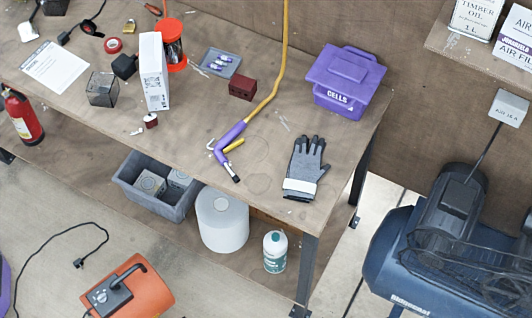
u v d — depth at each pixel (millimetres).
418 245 2180
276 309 2629
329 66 1946
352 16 1950
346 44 2060
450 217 2029
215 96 2084
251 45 2196
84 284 2671
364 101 1898
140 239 2784
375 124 2033
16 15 2275
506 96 1847
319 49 2143
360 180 2513
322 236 2616
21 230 2795
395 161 2420
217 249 2548
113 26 2241
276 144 1992
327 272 2714
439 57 1901
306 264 2139
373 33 1962
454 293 2084
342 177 1934
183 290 2667
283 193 1905
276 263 2444
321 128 2024
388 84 2109
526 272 1951
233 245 2529
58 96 2083
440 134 2171
